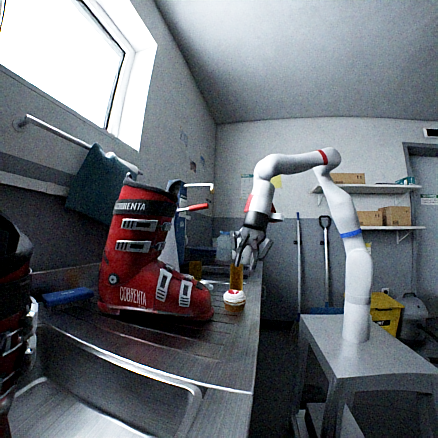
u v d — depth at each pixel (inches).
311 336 24.54
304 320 29.11
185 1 34.29
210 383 8.85
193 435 5.62
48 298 14.38
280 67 54.45
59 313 14.36
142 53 38.31
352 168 73.88
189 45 47.57
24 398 9.29
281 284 76.16
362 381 14.65
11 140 13.72
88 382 9.97
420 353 44.56
